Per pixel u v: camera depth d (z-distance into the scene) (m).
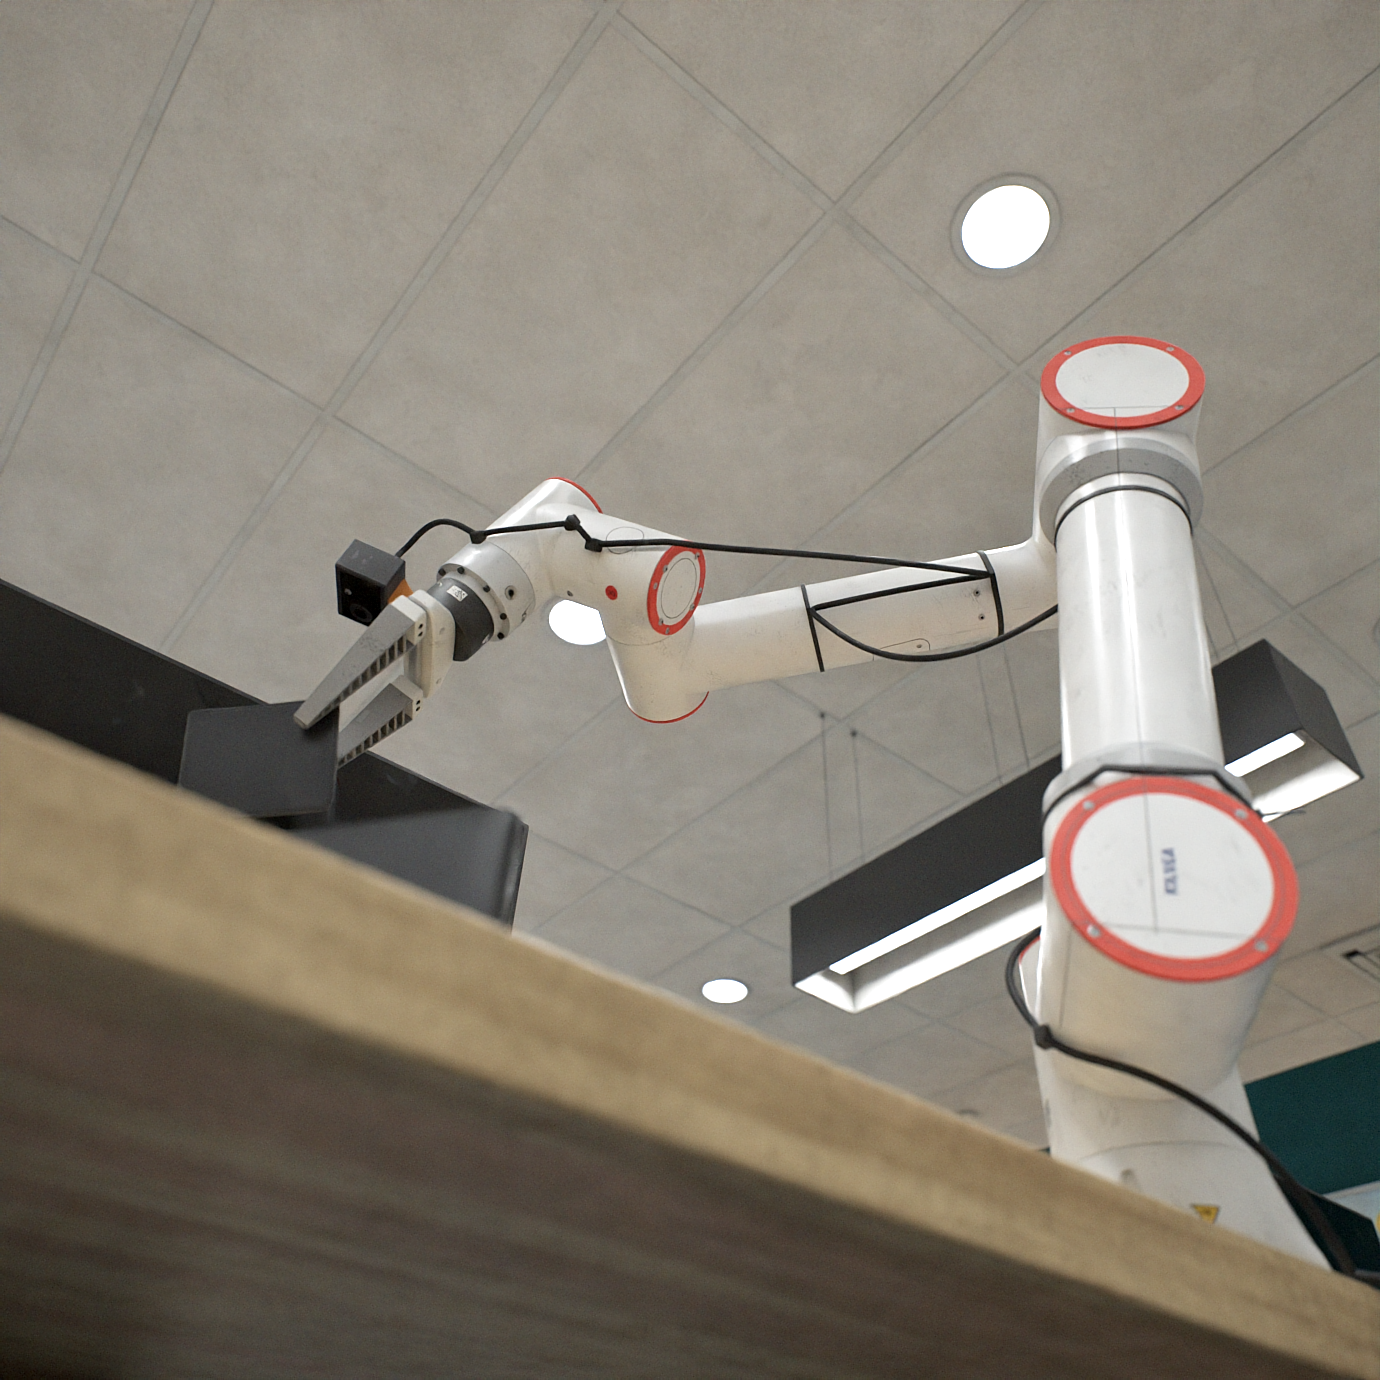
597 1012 0.332
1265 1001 4.842
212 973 0.266
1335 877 4.138
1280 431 2.745
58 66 2.236
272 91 2.256
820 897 3.088
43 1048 0.292
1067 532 0.797
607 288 2.540
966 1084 5.567
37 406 2.832
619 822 4.056
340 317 2.619
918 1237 0.376
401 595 0.840
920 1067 5.452
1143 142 2.264
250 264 2.530
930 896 2.757
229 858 0.283
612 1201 0.362
